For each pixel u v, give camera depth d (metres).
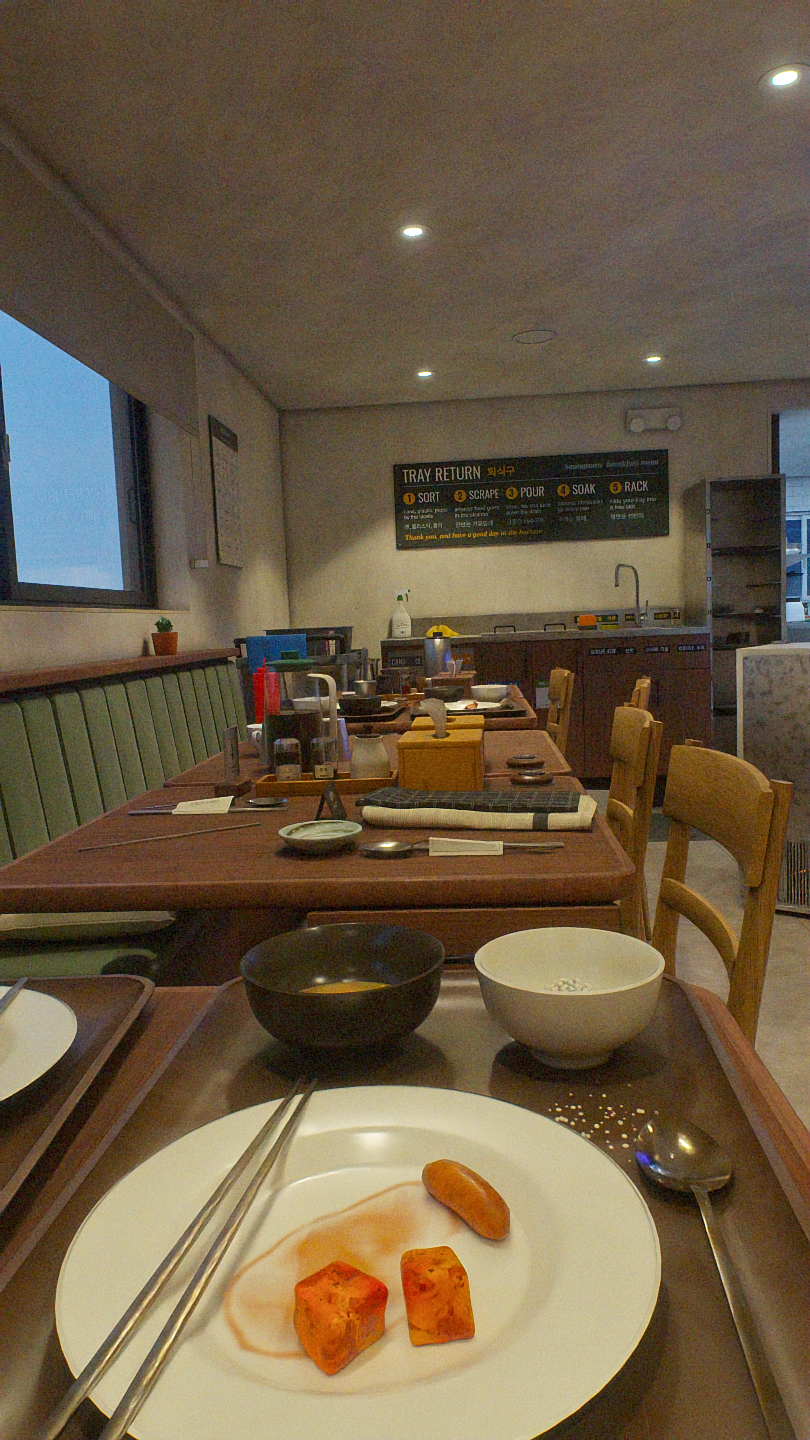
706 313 3.873
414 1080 0.524
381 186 2.623
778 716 2.974
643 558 5.219
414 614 5.343
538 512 5.223
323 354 4.222
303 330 3.868
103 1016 0.630
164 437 3.454
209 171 2.495
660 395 5.128
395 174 2.556
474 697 2.754
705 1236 0.383
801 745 2.940
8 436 2.413
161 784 2.656
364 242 3.003
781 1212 0.380
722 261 3.301
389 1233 0.385
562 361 4.510
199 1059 0.549
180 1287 0.352
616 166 2.565
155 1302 0.336
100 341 2.571
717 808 1.244
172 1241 0.372
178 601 3.510
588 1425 0.296
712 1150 0.433
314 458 5.299
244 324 3.759
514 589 5.288
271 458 5.056
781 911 3.073
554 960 0.595
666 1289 0.354
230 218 2.785
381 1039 0.520
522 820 1.141
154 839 1.174
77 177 2.496
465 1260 0.367
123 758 2.427
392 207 2.758
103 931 1.631
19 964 1.577
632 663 4.679
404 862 1.015
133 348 2.822
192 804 1.355
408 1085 0.478
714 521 5.091
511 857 1.016
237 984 0.643
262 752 1.800
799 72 2.145
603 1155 0.409
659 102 2.252
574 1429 0.295
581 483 5.190
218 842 1.149
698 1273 0.362
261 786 1.443
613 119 2.320
